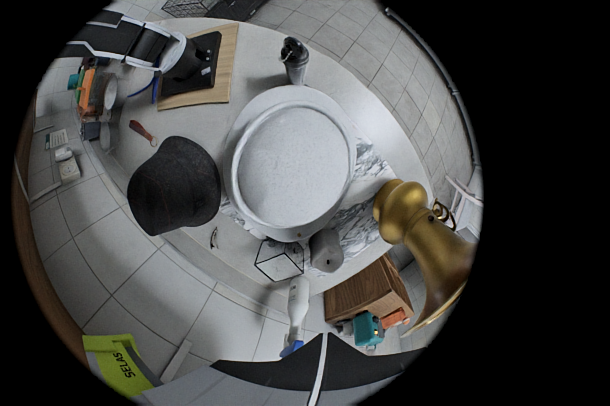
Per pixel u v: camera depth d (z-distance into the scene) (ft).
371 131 0.567
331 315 1.312
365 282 1.244
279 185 0.457
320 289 1.187
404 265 3.344
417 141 1.881
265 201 0.509
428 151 1.740
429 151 1.715
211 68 0.618
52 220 0.417
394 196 0.488
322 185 0.433
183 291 0.970
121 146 1.233
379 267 1.186
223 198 1.058
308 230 0.822
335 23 1.289
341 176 0.438
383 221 0.547
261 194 0.506
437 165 1.643
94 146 1.220
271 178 0.458
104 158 1.256
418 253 0.275
